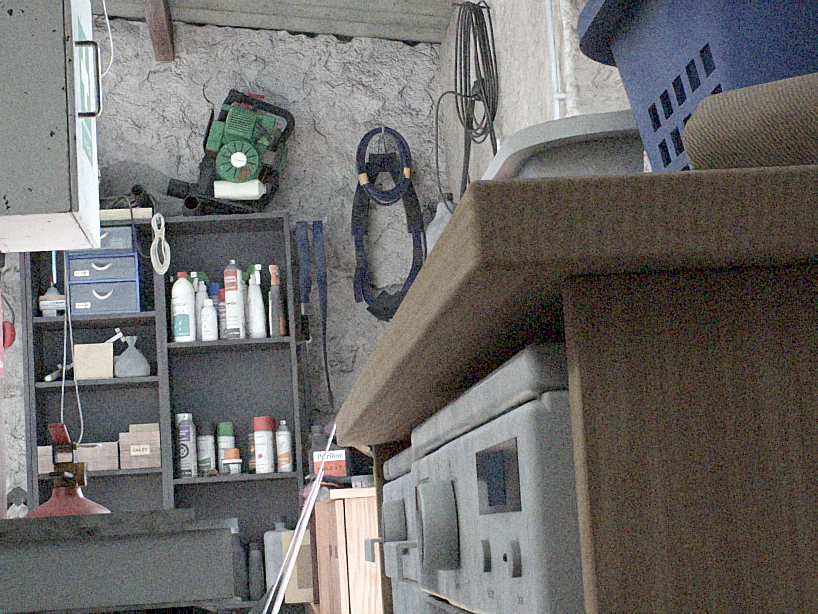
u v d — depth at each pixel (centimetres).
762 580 68.0
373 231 672.9
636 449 68.3
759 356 69.1
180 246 660.2
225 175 637.3
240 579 626.5
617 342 68.7
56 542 114.4
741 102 77.0
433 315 82.4
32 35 240.3
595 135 146.5
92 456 618.4
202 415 652.9
